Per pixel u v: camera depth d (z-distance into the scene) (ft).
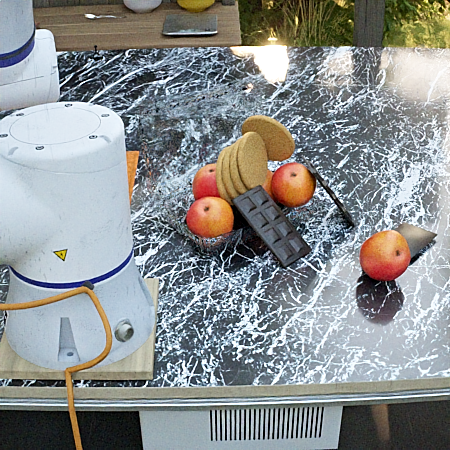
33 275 3.023
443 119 5.471
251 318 3.544
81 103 3.144
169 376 3.210
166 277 3.824
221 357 3.314
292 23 13.978
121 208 3.040
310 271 3.861
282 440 5.471
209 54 6.654
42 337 3.117
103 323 2.987
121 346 3.194
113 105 5.696
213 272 3.859
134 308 3.242
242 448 5.502
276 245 3.918
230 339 3.417
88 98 5.823
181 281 3.795
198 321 3.527
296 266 3.899
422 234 4.098
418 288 3.725
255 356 3.318
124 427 5.745
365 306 3.610
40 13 8.578
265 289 3.735
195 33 7.603
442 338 3.396
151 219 4.297
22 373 3.158
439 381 3.192
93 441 5.614
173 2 8.793
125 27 7.995
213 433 5.414
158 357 3.314
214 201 3.916
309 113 5.543
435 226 4.216
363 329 3.465
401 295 3.679
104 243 3.011
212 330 3.471
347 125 5.365
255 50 6.741
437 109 5.628
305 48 6.793
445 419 5.760
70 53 6.747
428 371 3.211
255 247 4.051
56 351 3.117
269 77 6.165
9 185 2.806
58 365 3.145
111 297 3.138
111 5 8.767
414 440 5.585
